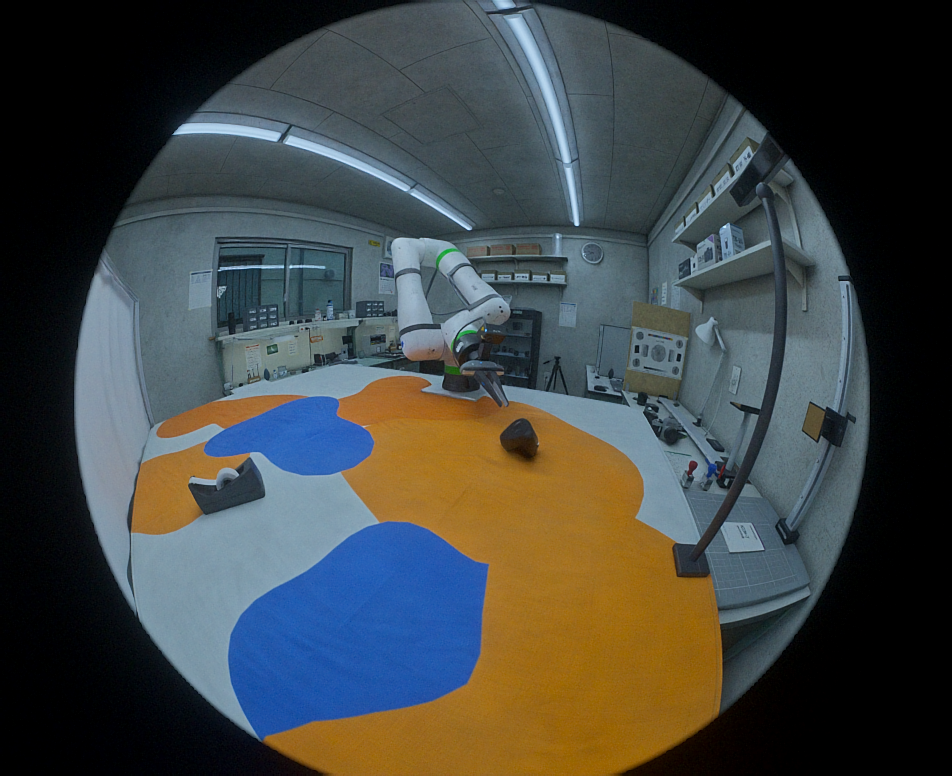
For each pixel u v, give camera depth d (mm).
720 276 620
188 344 933
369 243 2416
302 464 438
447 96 566
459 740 58
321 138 690
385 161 1163
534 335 2595
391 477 437
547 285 2728
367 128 744
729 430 679
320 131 631
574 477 448
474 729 70
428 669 133
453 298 3305
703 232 691
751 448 146
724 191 314
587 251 2368
